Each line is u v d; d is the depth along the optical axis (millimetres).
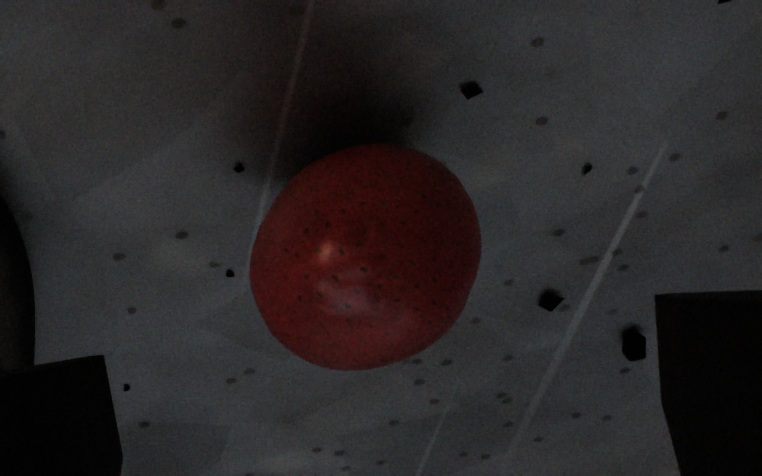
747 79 183
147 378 210
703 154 193
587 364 225
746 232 207
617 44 175
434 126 180
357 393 221
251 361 211
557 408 233
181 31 163
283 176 183
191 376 211
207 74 168
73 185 178
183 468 229
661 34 175
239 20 163
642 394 234
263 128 176
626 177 194
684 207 200
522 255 203
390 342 167
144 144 175
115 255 189
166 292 196
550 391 229
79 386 140
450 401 227
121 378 209
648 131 187
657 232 203
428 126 180
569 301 212
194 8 161
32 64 163
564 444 242
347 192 162
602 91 181
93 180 178
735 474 124
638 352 220
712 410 127
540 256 203
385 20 166
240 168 180
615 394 233
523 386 227
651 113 185
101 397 148
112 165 177
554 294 210
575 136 186
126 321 200
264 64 168
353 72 171
